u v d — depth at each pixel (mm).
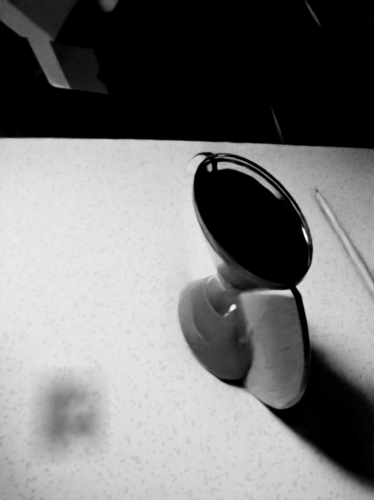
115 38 84
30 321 227
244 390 234
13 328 222
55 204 285
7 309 228
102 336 234
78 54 75
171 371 231
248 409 228
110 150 332
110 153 330
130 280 262
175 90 640
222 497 194
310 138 879
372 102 702
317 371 253
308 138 890
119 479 188
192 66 1804
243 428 220
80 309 241
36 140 319
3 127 503
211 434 214
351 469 218
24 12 66
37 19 68
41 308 234
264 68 1203
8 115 519
